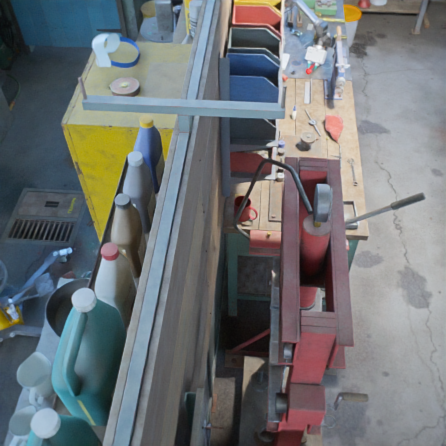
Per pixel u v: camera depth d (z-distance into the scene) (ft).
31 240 11.403
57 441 2.811
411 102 14.347
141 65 6.308
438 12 17.369
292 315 4.481
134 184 4.410
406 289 10.529
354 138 9.134
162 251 3.462
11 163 12.921
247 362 9.010
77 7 14.575
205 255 5.579
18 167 12.830
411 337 9.855
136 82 5.965
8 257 11.100
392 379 9.335
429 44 16.158
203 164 4.877
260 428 8.166
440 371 9.425
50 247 11.261
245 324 10.052
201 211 4.939
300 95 9.917
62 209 11.959
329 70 10.408
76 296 3.280
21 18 14.978
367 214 6.496
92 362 3.237
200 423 3.993
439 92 14.622
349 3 16.349
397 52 15.892
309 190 5.741
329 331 4.310
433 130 13.602
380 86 14.815
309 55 10.264
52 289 9.523
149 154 4.724
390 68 15.366
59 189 12.350
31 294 10.512
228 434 8.747
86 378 3.217
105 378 3.266
